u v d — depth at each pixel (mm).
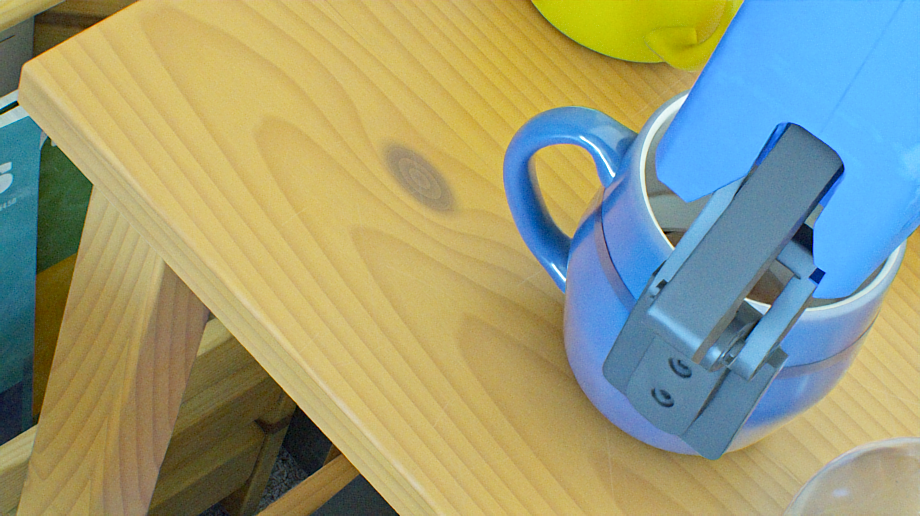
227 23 850
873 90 478
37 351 1346
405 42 863
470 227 829
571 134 759
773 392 754
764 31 486
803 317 729
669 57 855
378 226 821
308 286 803
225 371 1287
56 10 1362
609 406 786
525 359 807
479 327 810
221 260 801
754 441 792
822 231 506
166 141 819
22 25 1379
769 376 552
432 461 780
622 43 869
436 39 867
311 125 836
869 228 500
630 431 791
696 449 582
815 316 730
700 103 506
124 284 890
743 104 498
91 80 825
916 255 866
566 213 841
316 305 800
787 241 506
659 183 808
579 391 806
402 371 795
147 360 922
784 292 532
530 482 784
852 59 476
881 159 487
